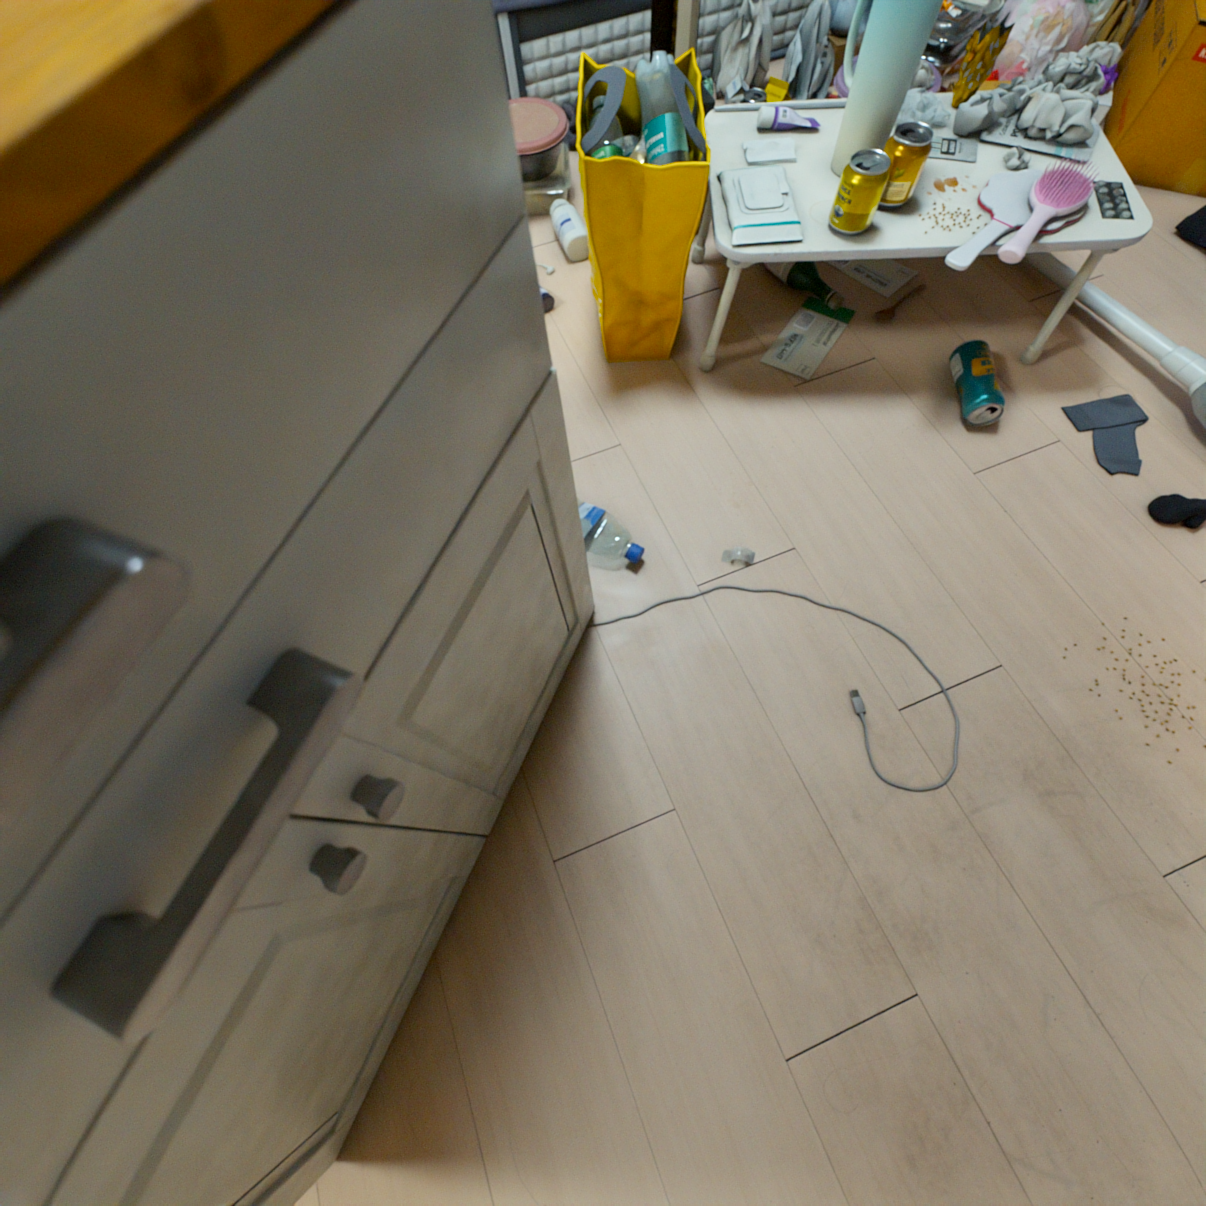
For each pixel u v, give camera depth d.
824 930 0.742
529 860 0.791
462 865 0.732
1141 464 1.010
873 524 0.988
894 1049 0.689
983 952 0.726
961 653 0.887
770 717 0.859
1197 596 0.910
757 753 0.838
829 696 0.868
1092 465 1.019
